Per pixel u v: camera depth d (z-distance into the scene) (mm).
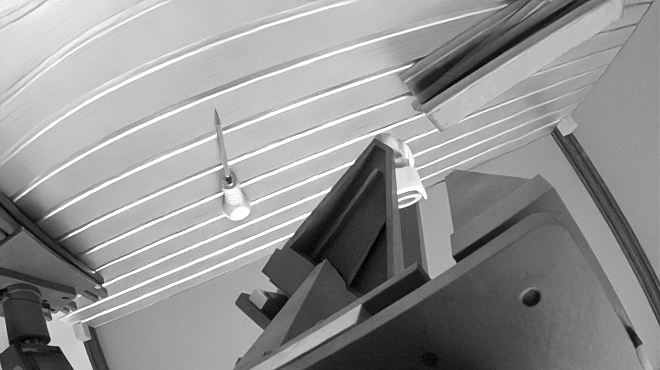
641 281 815
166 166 403
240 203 496
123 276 556
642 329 783
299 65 379
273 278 217
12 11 167
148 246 524
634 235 834
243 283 744
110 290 570
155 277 618
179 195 460
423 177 804
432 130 640
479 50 460
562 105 818
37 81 220
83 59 241
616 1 400
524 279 71
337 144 548
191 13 270
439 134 660
